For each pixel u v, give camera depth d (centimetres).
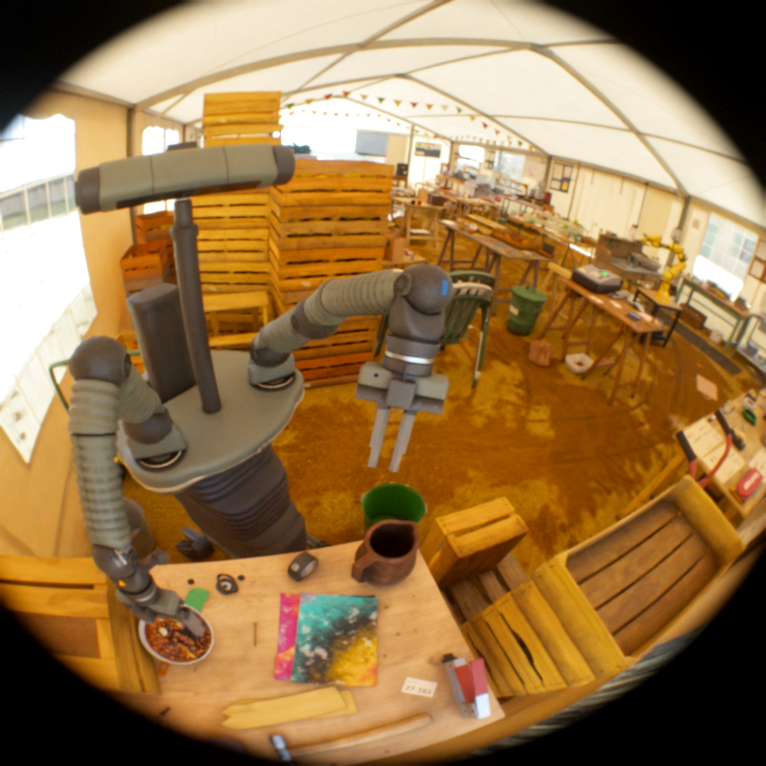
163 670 50.2
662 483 181.3
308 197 186.7
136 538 134.9
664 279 355.1
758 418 153.4
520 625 61.9
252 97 187.7
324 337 74.4
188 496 106.1
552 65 303.3
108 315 239.4
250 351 100.4
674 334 428.1
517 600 64.2
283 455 217.0
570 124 486.2
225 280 266.9
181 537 161.6
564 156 711.1
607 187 629.9
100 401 42.8
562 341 365.0
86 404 41.5
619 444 238.8
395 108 928.6
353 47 239.6
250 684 52.1
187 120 513.0
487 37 251.6
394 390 47.3
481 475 213.7
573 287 293.6
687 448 82.5
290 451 220.2
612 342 267.5
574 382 303.0
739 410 159.5
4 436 95.9
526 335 363.3
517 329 360.0
